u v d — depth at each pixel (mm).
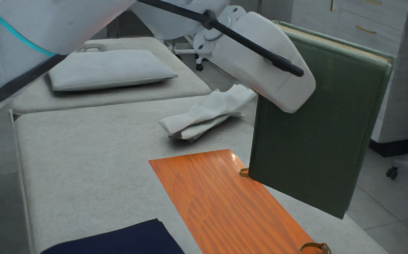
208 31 500
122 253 952
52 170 1248
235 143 1430
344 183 561
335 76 499
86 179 1214
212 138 1449
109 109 1600
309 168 578
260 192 1204
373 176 2568
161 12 428
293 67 388
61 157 1306
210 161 1326
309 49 499
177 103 1673
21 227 2039
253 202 1164
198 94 1808
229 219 1099
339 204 581
